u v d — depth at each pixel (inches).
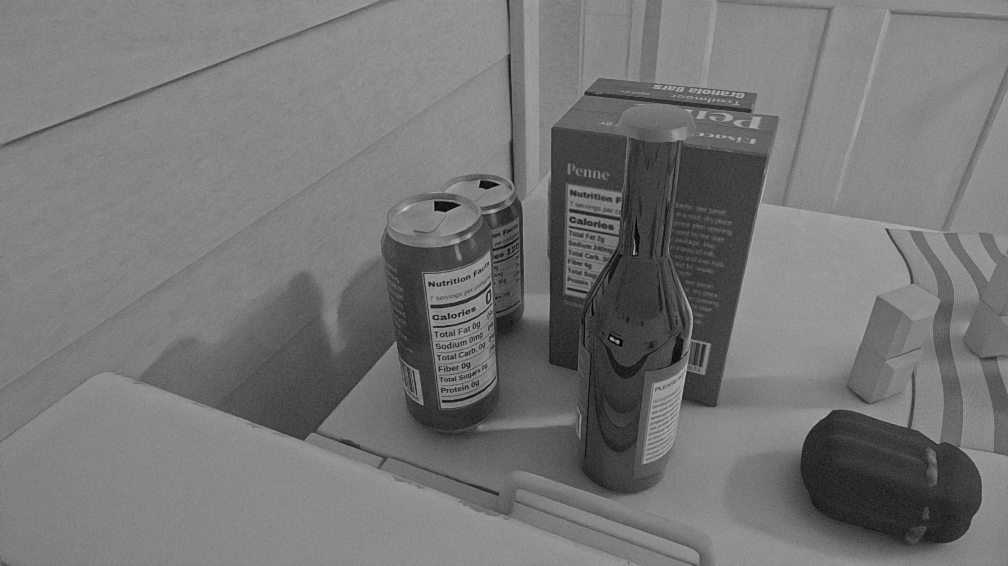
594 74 68.43
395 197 26.00
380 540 8.33
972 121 54.77
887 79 55.91
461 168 30.58
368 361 26.63
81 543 8.44
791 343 20.17
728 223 14.96
